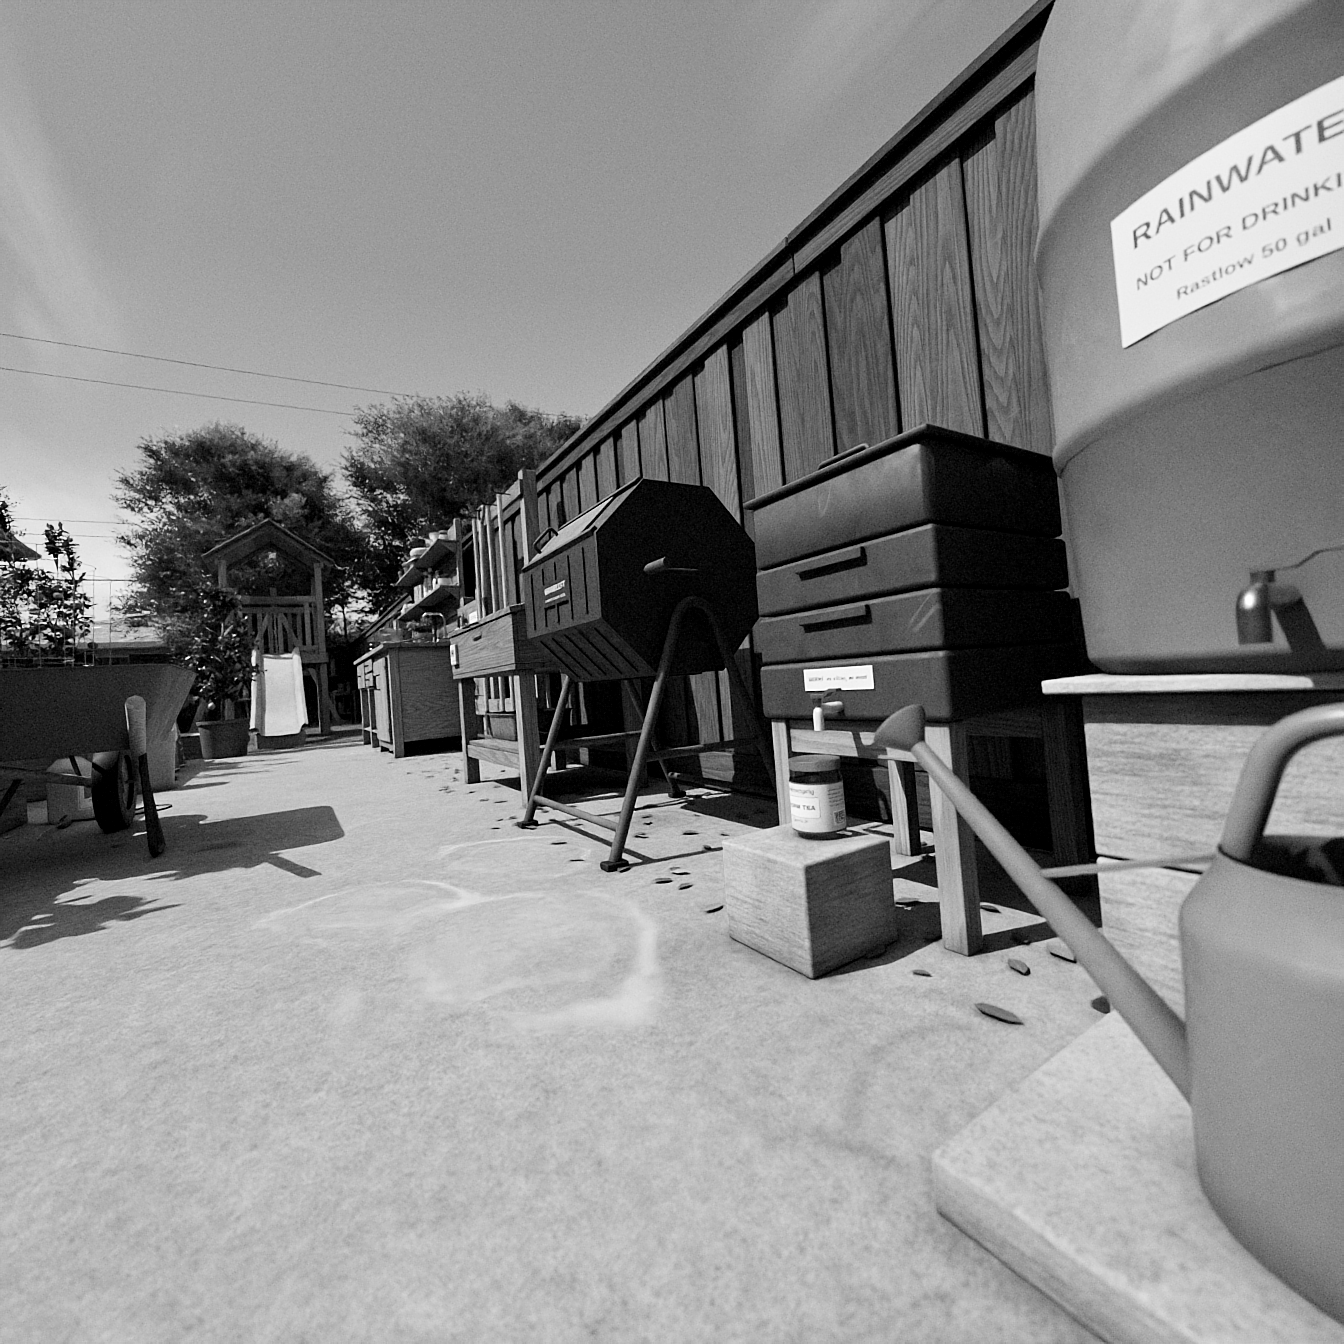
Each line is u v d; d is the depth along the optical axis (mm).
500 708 4069
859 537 1050
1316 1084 361
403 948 1117
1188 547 621
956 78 1444
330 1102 700
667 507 1696
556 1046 777
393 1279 481
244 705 13861
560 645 1905
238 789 3565
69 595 4703
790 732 1241
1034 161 1346
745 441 2235
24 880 1820
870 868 970
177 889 1605
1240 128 560
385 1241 515
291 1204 561
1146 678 671
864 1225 497
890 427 1690
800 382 1970
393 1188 570
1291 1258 375
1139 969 714
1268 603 500
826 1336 417
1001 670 999
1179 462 621
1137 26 633
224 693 6093
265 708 7275
